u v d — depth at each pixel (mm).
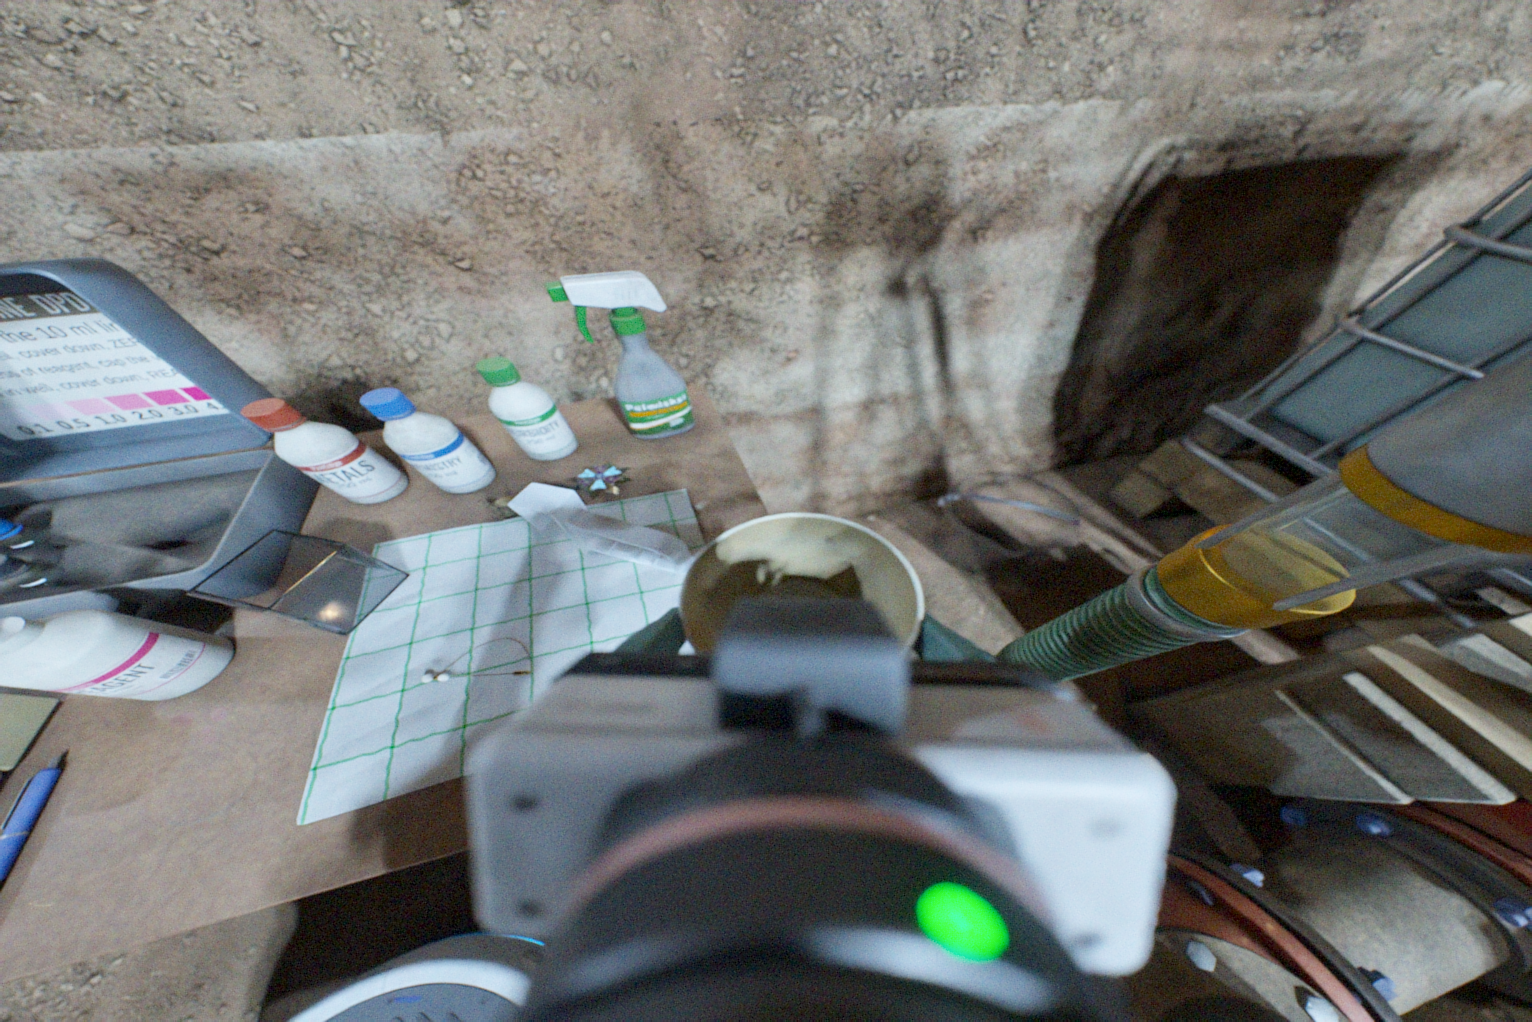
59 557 410
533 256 883
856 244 1018
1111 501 1458
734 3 697
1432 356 795
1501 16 1002
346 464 449
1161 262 1250
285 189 747
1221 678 1036
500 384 455
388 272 878
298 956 762
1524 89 1137
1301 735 683
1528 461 141
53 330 410
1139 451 1604
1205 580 247
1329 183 1210
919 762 71
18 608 355
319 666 375
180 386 468
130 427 486
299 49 632
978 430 1429
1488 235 708
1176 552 277
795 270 1018
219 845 294
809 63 769
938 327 1211
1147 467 1343
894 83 815
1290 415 1020
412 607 411
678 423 561
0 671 283
